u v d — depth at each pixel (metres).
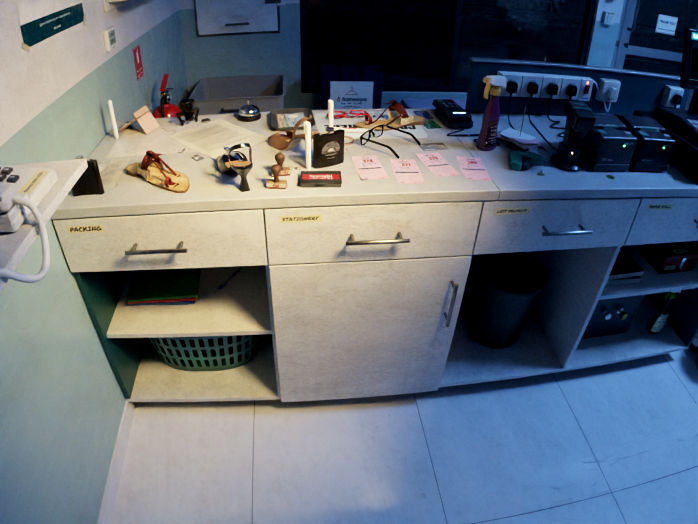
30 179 0.692
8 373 0.906
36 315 1.058
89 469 1.244
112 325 1.489
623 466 1.423
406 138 1.483
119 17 1.668
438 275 1.354
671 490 1.311
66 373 1.188
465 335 1.885
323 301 1.378
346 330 1.453
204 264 1.273
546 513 1.318
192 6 2.690
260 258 1.275
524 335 1.871
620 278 1.565
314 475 1.487
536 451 1.518
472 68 1.606
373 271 1.327
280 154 1.234
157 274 1.660
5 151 0.941
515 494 1.389
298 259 1.285
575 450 1.504
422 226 1.252
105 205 1.149
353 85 2.769
